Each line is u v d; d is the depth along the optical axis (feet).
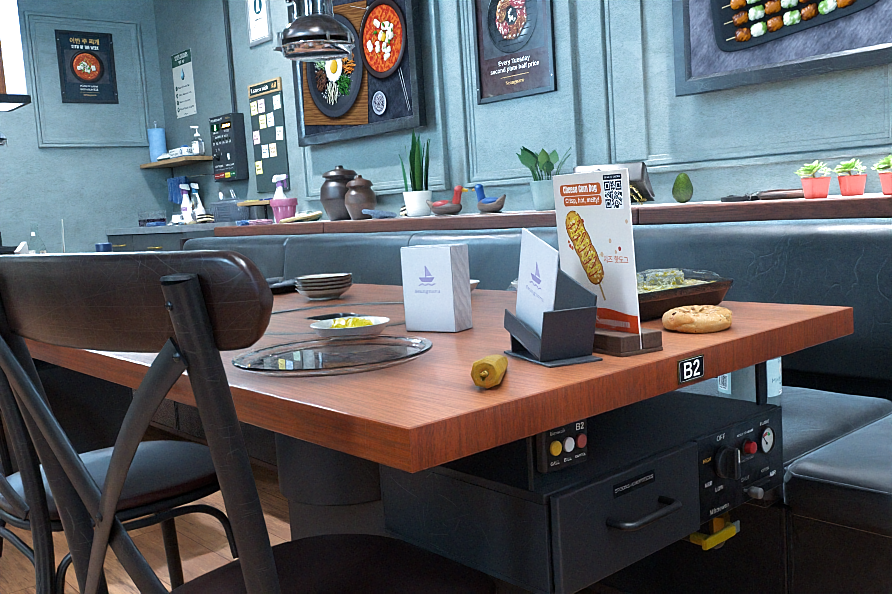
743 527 5.222
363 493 4.845
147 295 2.429
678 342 3.555
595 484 3.274
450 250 4.162
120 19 19.454
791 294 6.643
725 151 9.564
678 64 9.579
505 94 11.910
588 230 3.533
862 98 8.430
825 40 8.402
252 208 17.534
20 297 2.897
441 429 2.536
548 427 2.835
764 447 4.101
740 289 6.975
